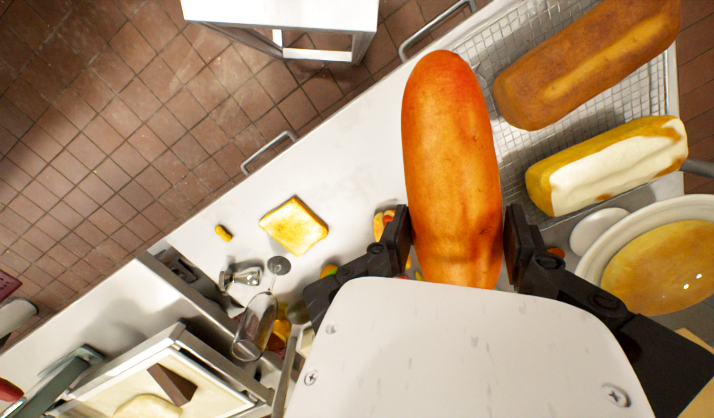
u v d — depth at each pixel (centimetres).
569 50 32.4
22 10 108.6
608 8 31.0
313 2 46.1
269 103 125.8
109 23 110.8
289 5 46.3
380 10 109.4
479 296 9.5
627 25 30.8
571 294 10.0
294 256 57.9
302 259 58.3
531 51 35.2
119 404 68.5
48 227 157.0
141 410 65.9
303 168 48.6
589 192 41.3
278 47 97.2
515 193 49.1
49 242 161.9
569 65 32.8
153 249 134.8
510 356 7.4
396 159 47.9
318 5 46.3
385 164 48.3
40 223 155.6
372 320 9.5
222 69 119.0
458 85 11.9
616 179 40.4
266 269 59.6
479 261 14.6
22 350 72.1
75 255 166.6
